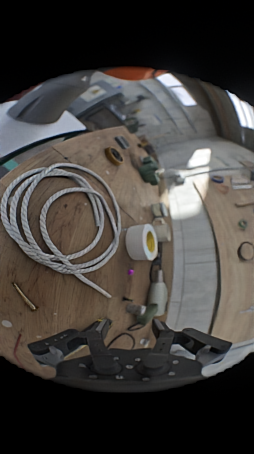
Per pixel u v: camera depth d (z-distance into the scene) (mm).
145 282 380
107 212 260
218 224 523
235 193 523
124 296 256
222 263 412
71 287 150
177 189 872
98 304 184
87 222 209
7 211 90
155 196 725
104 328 78
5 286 68
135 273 328
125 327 227
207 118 706
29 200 118
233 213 488
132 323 260
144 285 369
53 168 137
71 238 174
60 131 206
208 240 538
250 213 409
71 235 175
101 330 70
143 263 387
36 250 109
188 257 556
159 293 349
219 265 434
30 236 108
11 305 61
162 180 950
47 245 136
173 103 619
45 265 126
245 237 387
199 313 341
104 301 199
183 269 537
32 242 108
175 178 962
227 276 360
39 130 141
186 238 622
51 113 107
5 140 72
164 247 611
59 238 155
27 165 107
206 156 904
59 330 94
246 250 355
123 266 283
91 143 241
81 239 191
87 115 1086
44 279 118
